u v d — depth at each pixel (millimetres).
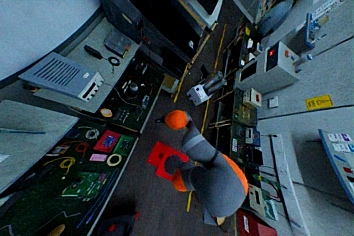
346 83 1403
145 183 1563
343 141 1180
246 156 1565
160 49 1516
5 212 684
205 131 2309
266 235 1247
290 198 1323
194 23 1267
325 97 1451
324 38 1783
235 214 1428
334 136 1203
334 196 1178
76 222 747
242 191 326
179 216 1666
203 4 844
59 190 744
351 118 1271
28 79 520
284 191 1368
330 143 1195
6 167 479
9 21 507
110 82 719
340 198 1159
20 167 487
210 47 3168
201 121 2330
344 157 1193
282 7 2153
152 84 1206
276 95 1855
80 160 797
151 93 1172
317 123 1397
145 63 1130
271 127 1735
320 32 1865
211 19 880
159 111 1943
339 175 1073
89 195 773
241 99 1930
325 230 1176
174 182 654
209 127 2287
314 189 1254
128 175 1497
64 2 625
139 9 994
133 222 1304
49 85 536
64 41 656
